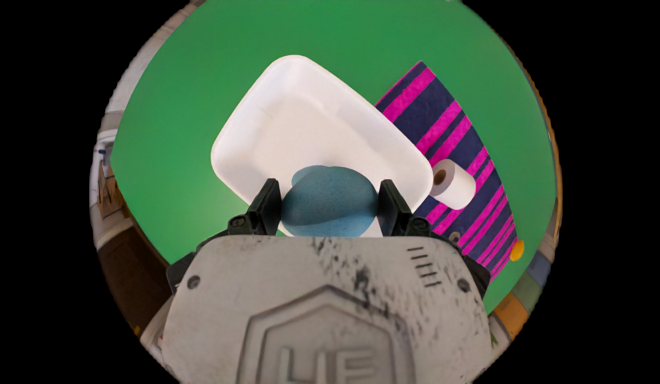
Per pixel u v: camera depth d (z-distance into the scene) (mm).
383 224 112
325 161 287
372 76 258
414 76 252
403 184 269
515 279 397
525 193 308
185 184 303
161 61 224
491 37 188
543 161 279
